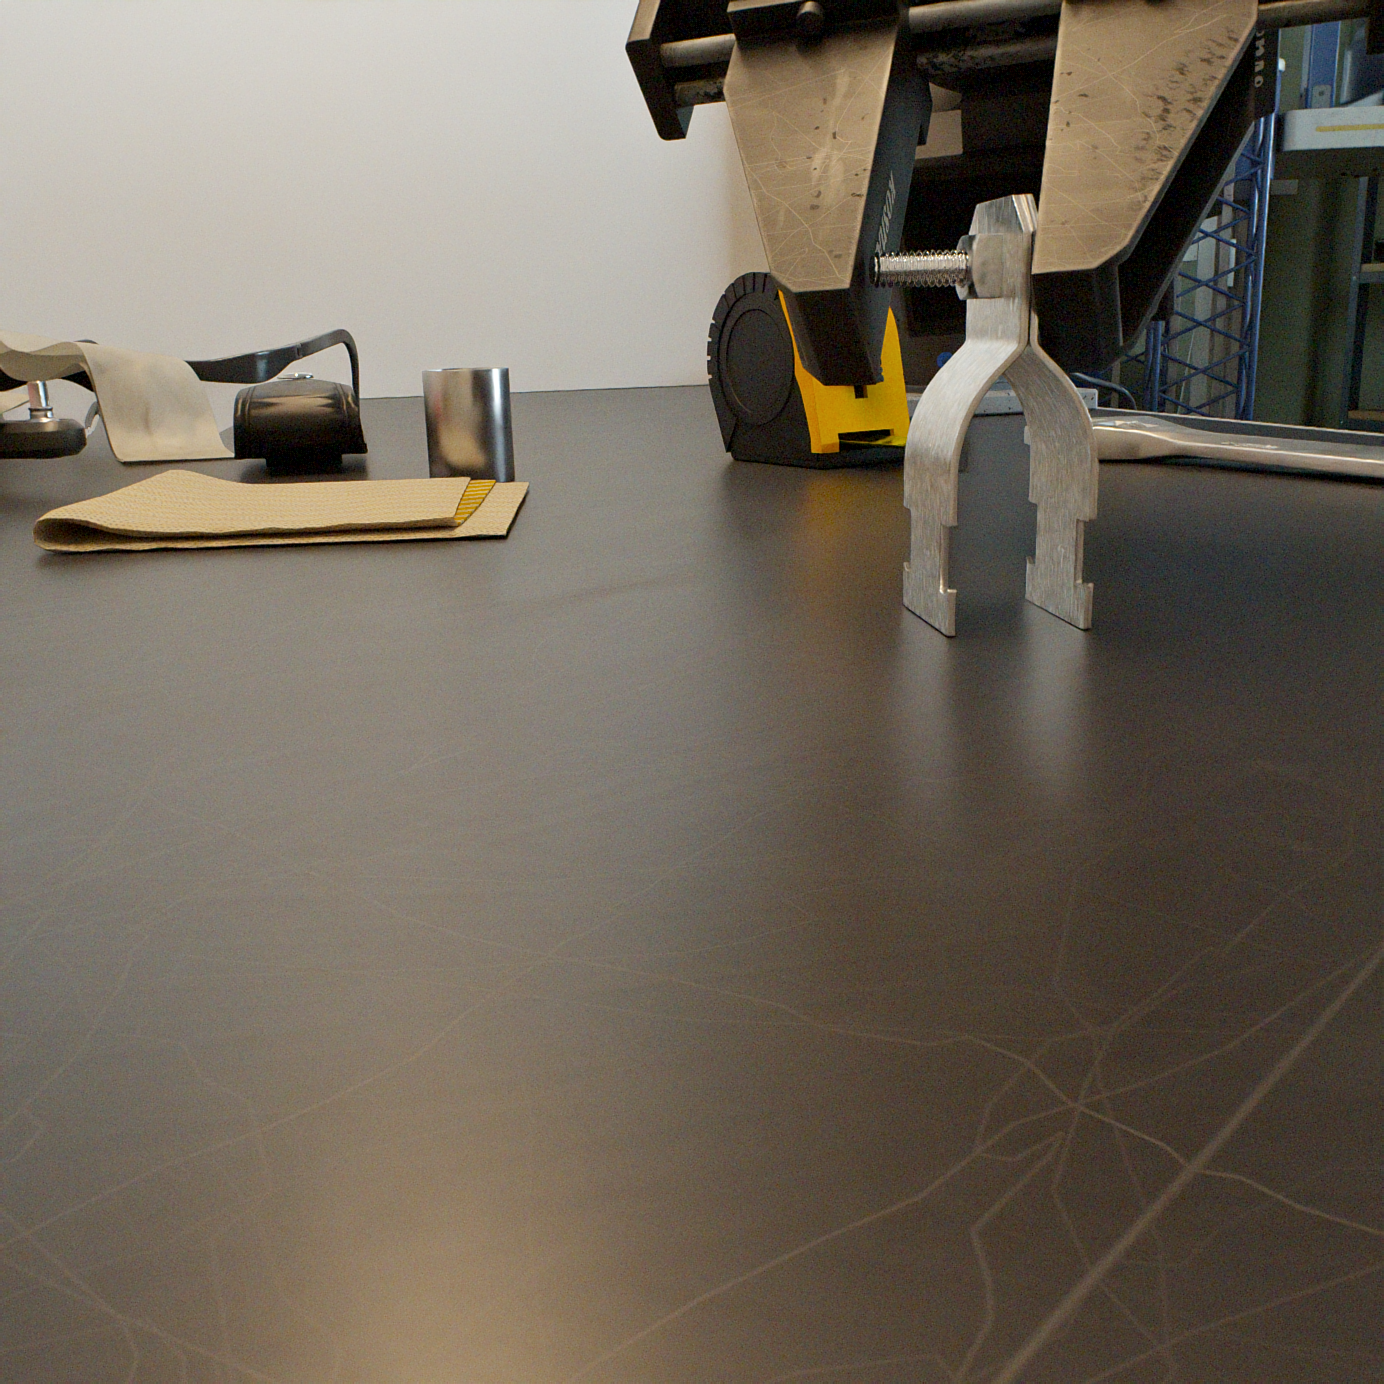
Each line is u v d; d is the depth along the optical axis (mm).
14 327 1125
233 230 1148
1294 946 132
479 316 1213
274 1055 117
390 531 400
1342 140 1709
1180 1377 79
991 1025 119
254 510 438
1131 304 257
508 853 160
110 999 128
